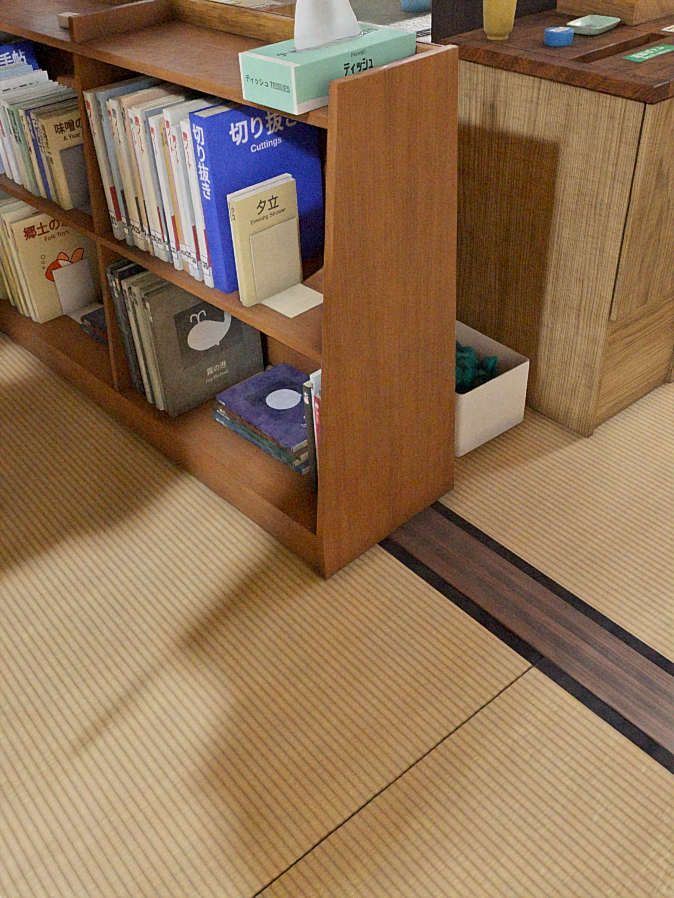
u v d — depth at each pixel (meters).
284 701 1.397
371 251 1.295
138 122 1.479
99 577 1.634
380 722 1.358
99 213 1.724
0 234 2.117
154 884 1.174
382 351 1.420
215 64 1.386
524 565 1.609
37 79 1.963
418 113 1.237
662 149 1.528
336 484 1.491
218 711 1.387
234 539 1.700
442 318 1.498
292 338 1.391
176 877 1.180
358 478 1.530
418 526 1.699
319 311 1.457
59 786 1.295
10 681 1.452
